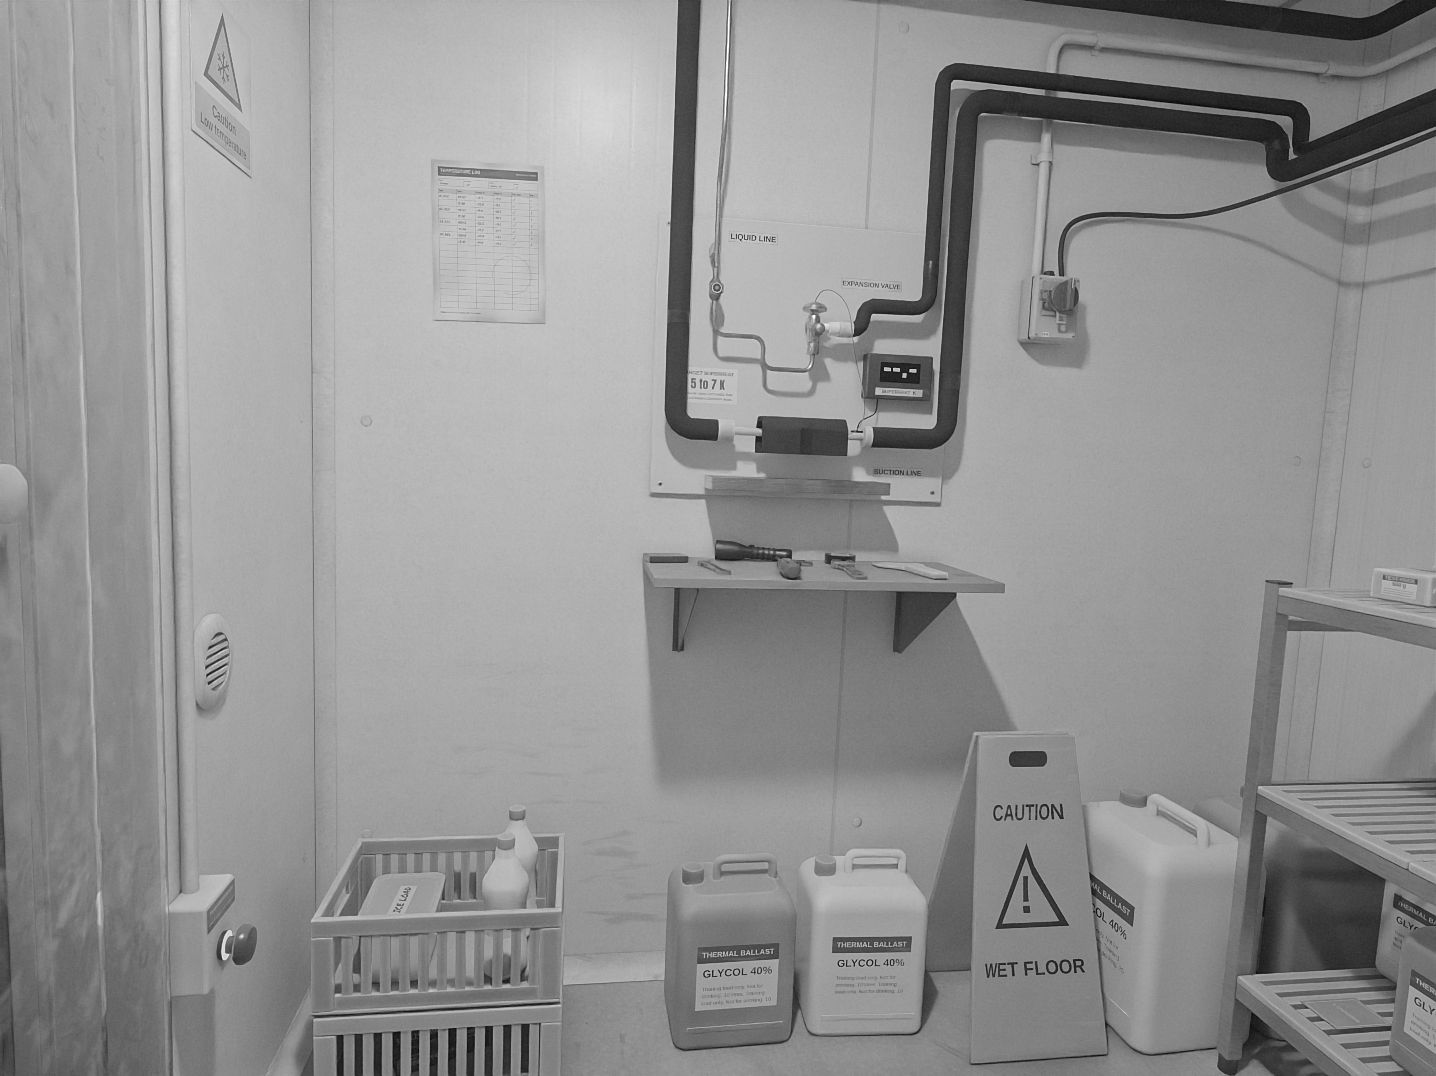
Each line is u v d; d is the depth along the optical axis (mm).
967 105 1682
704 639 1798
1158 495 1914
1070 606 1911
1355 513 1904
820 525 1808
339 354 1636
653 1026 1673
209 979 1097
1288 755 2030
